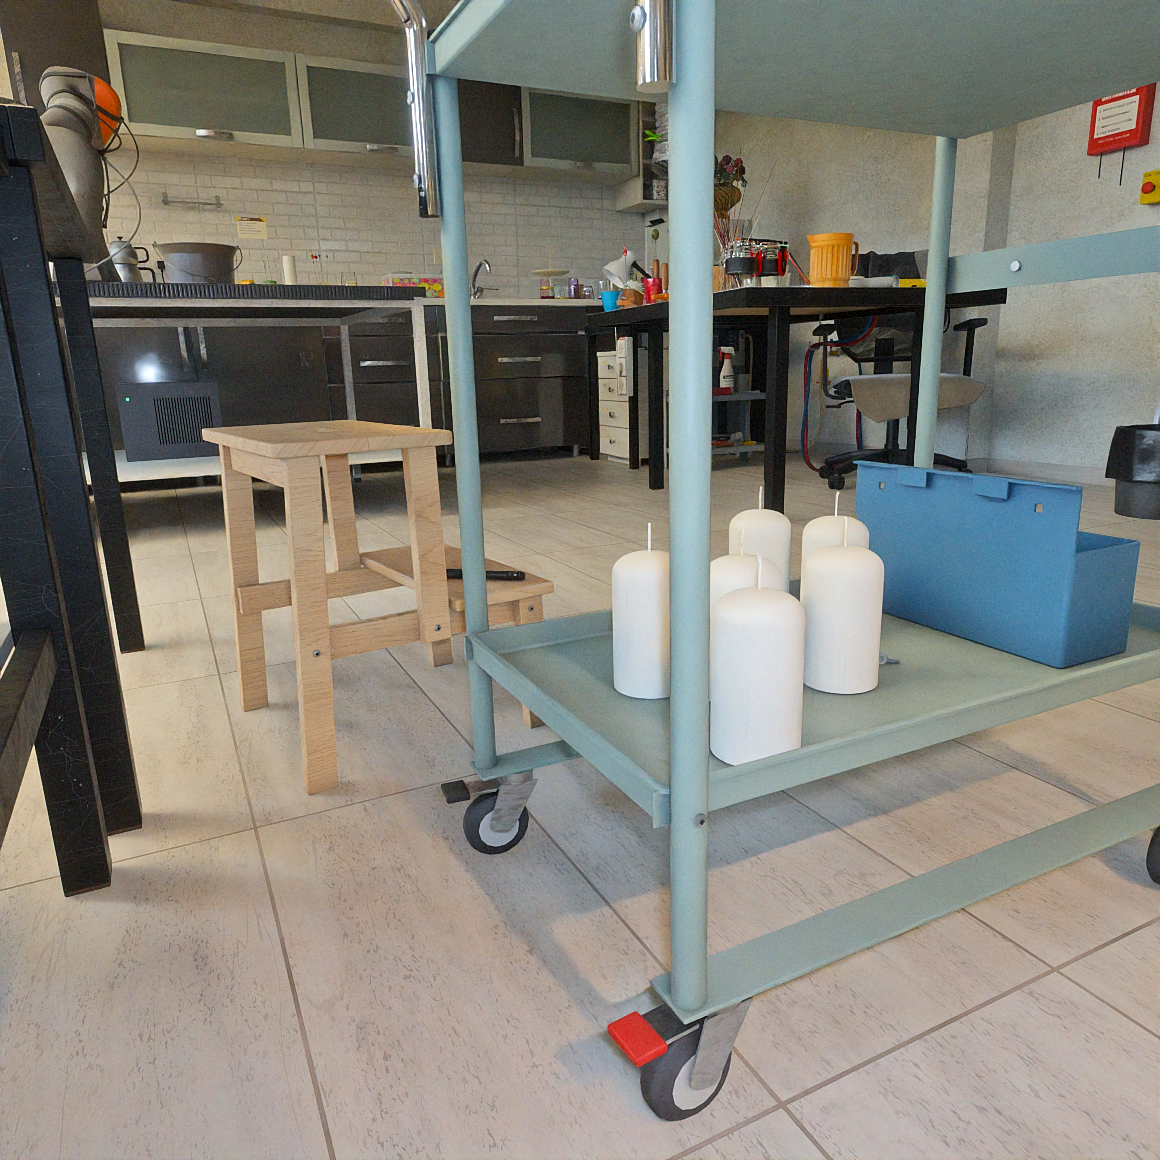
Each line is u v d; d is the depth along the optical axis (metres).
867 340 3.774
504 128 4.762
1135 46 0.750
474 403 0.855
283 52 4.213
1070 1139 0.601
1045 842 0.774
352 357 4.386
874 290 2.688
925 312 1.112
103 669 0.992
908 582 0.975
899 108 0.914
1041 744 1.202
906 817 1.022
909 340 3.748
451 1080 0.665
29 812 1.096
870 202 4.348
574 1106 0.638
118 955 0.820
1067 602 0.806
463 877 0.928
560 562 2.392
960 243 3.750
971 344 3.507
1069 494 0.788
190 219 4.453
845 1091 0.645
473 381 0.850
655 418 3.619
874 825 1.007
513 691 0.801
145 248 4.237
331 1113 0.639
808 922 0.673
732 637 0.621
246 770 1.193
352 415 4.172
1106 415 3.416
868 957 0.787
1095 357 3.425
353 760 1.214
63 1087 0.670
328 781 1.128
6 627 0.853
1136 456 2.720
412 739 1.277
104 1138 0.624
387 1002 0.748
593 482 3.986
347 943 0.827
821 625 0.770
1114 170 3.267
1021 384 3.730
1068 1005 0.723
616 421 4.638
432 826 1.033
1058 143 3.446
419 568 1.145
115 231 4.319
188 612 1.997
